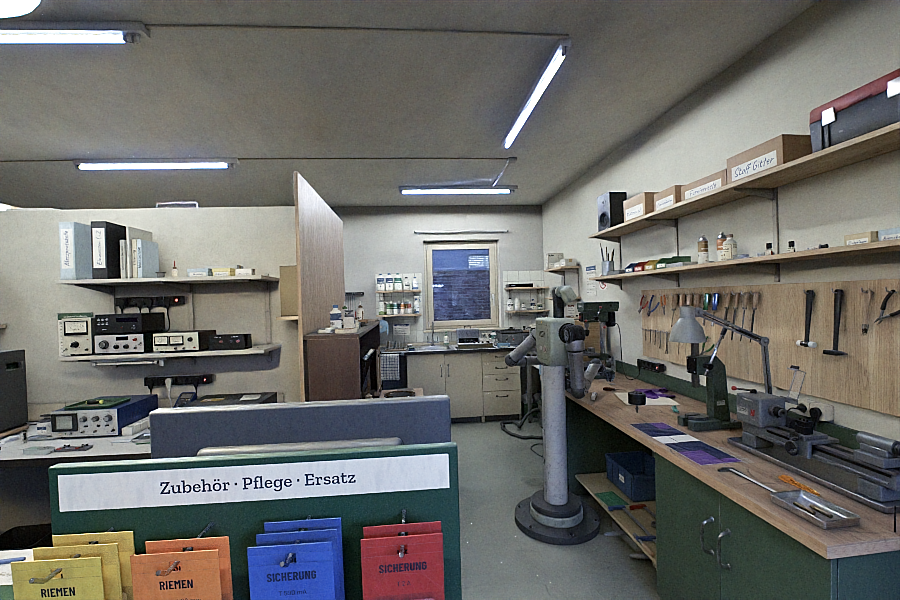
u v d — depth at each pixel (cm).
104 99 230.4
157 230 250.0
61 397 245.4
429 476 41.7
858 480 127.4
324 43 188.4
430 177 403.1
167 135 283.1
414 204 515.1
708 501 149.2
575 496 265.0
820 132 147.1
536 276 536.2
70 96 225.3
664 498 176.4
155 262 238.1
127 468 39.1
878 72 145.9
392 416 57.8
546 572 212.6
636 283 315.7
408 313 505.2
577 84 232.3
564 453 255.7
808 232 175.7
